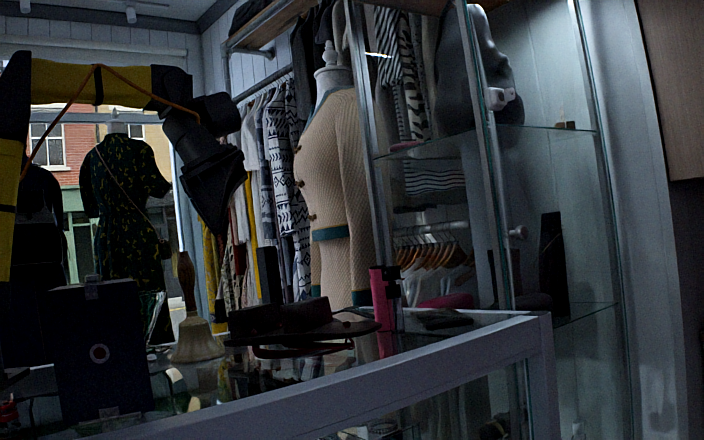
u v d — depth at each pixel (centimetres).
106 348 48.7
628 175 116.4
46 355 246.0
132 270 278.3
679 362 108.9
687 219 116.9
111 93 76.4
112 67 76.8
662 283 111.8
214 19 369.3
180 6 353.5
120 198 283.8
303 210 214.8
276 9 251.8
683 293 110.4
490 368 69.2
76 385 47.2
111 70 75.0
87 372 47.8
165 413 300.6
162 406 320.6
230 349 98.5
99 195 285.7
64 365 46.9
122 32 351.0
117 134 289.4
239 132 239.0
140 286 279.9
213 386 297.2
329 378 56.7
